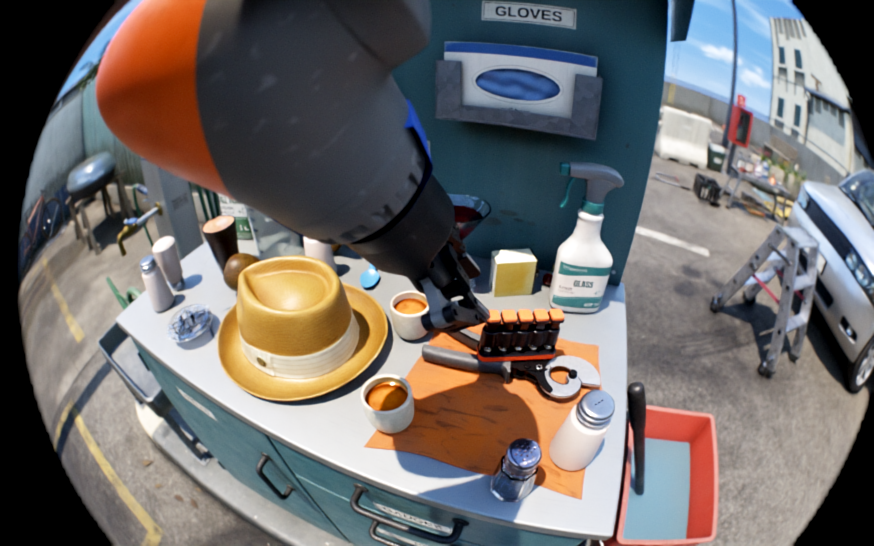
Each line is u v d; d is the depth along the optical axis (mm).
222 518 972
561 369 522
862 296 1038
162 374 583
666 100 13217
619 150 556
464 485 376
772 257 1641
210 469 1015
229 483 989
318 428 428
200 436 767
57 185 2943
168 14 73
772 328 1889
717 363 1689
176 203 1012
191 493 1018
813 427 1135
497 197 678
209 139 115
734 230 3130
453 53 489
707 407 1455
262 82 106
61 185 3069
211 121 108
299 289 485
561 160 601
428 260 256
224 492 953
